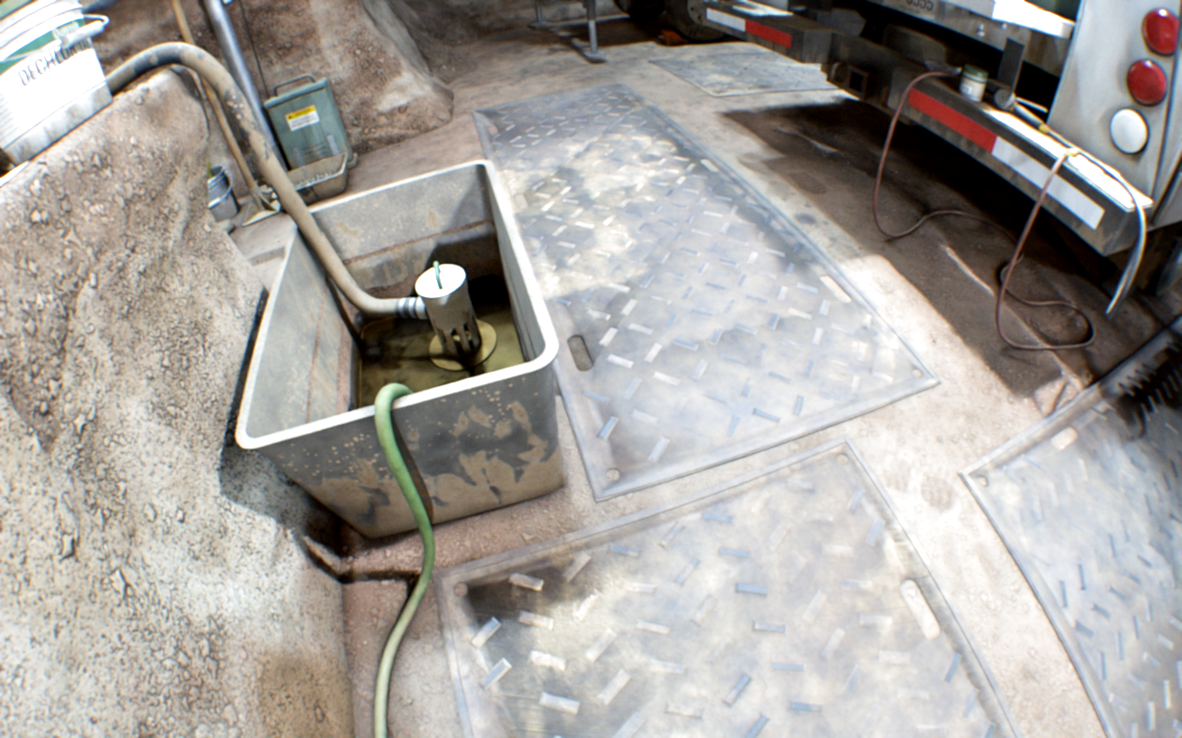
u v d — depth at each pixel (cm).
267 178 91.8
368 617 84.3
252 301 98.4
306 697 61.6
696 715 67.8
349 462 73.1
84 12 133.2
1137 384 92.2
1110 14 52.4
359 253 120.2
